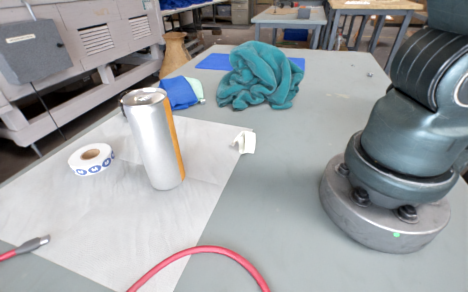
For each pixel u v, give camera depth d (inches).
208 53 39.90
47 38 53.44
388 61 76.06
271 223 11.84
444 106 7.42
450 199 12.90
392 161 9.06
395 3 69.35
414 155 8.46
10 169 61.32
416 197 8.92
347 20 265.87
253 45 22.19
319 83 27.54
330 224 11.73
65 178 14.79
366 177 9.80
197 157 16.34
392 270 9.84
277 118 20.78
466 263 10.02
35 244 10.62
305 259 10.29
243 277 9.71
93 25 68.93
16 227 11.87
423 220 9.82
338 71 30.96
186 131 19.20
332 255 10.41
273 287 9.38
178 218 12.16
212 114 21.63
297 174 14.78
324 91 25.56
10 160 64.48
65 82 93.24
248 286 9.42
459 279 9.50
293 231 11.44
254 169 15.24
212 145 17.50
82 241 11.17
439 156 8.21
